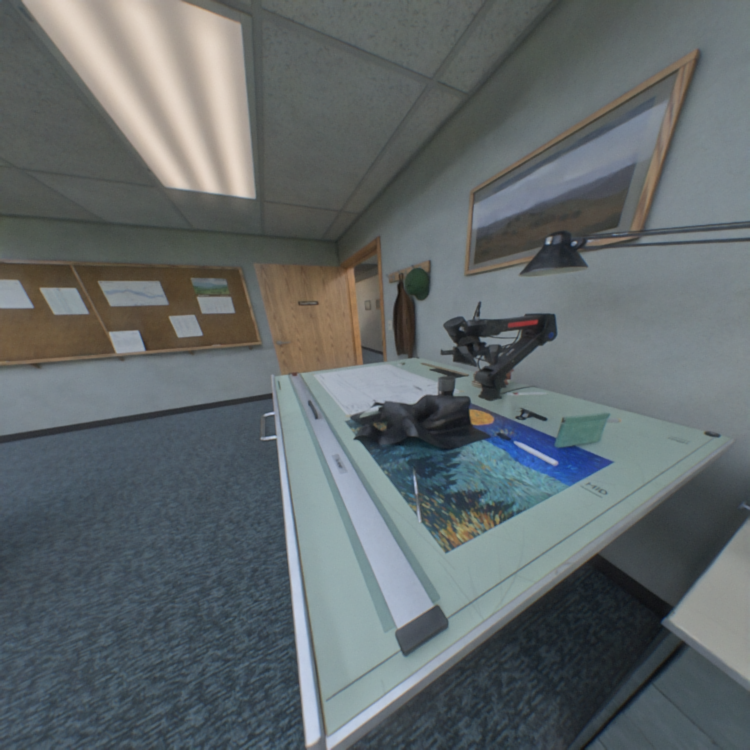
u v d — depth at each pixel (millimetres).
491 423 627
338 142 1170
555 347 875
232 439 2042
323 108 975
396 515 357
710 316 555
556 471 435
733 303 524
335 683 197
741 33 451
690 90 512
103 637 783
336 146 1197
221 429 2238
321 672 203
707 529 636
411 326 1654
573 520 336
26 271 1875
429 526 335
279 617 815
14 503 1403
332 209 1906
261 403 2878
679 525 683
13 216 1774
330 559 297
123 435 2203
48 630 807
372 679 198
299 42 737
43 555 1074
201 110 952
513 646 721
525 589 257
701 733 290
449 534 321
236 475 1568
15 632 806
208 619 818
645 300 643
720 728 273
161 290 2241
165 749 573
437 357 1527
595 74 632
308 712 176
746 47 450
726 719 267
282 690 655
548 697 624
